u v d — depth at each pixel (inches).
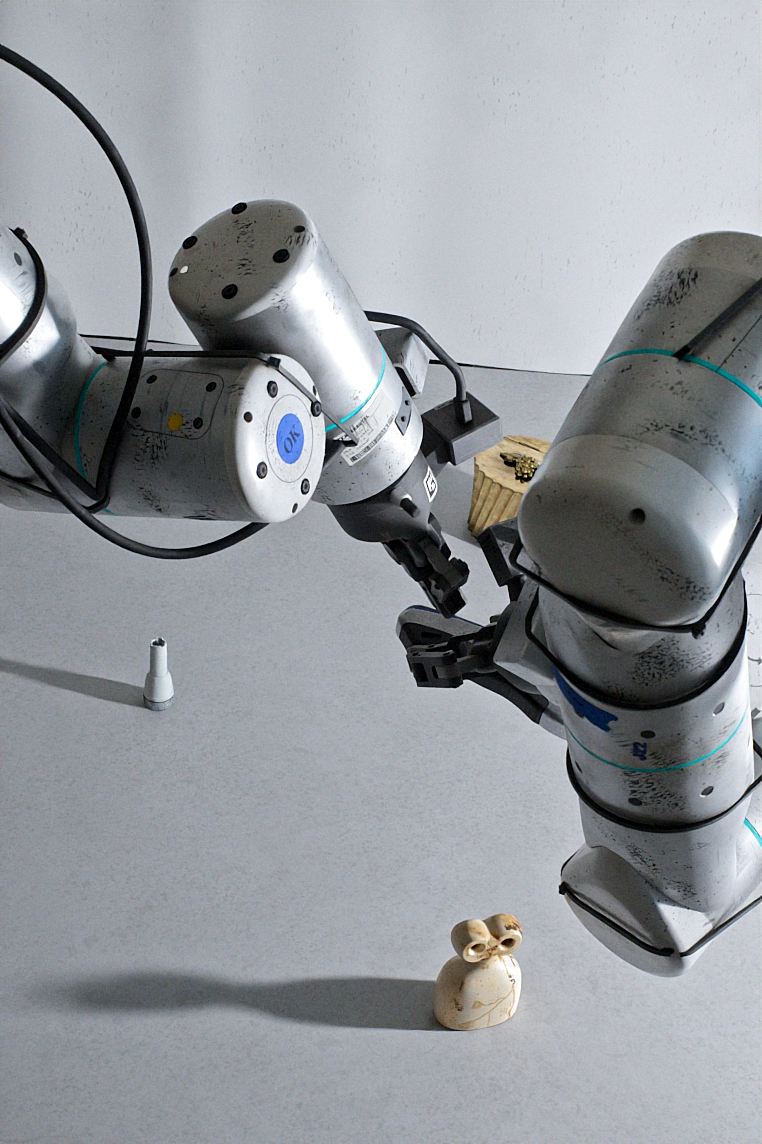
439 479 75.53
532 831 59.43
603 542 31.03
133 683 63.87
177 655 65.26
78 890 55.96
